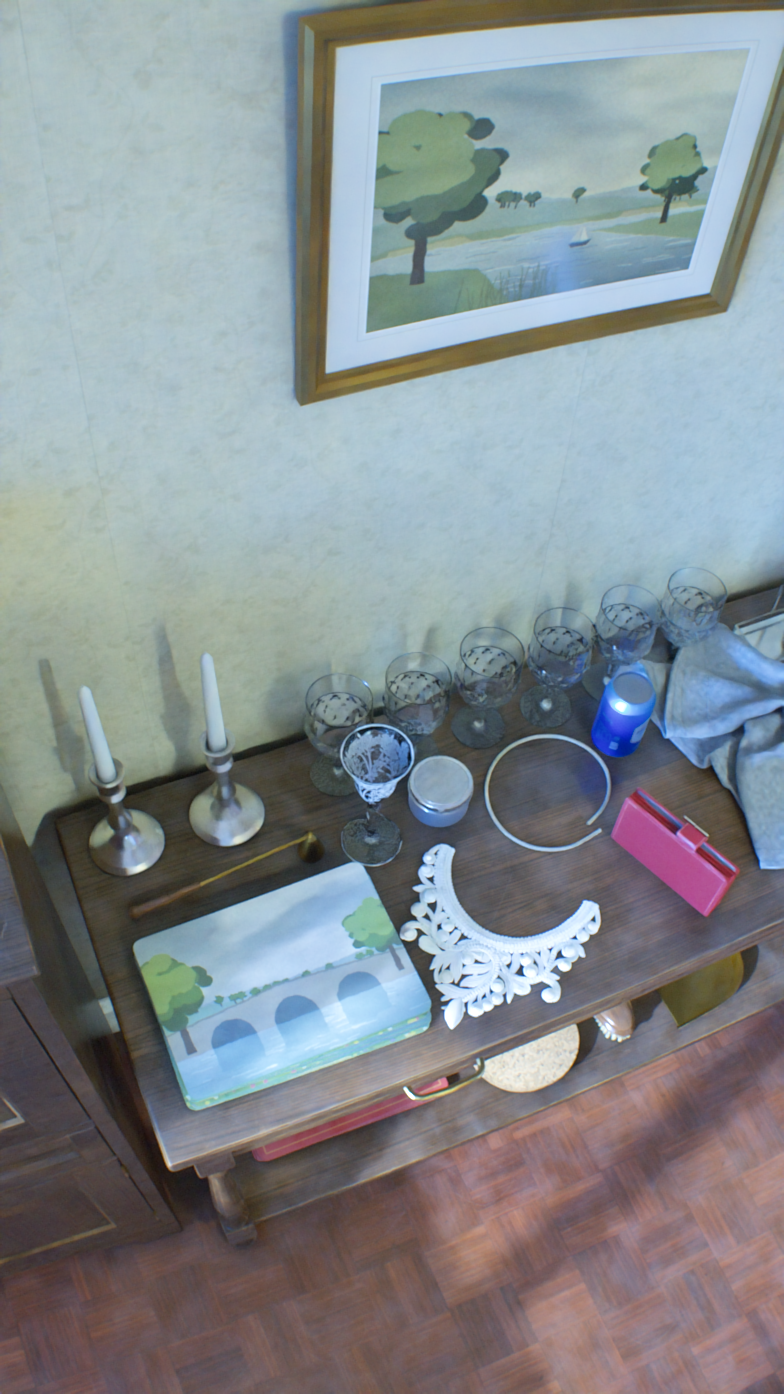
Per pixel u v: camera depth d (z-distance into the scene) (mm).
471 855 1468
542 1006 1349
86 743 1436
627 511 1493
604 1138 2019
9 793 1454
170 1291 1845
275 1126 1260
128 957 1377
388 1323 1822
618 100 963
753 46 957
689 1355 1782
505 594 1533
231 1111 1268
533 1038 1474
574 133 978
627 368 1279
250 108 871
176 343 1028
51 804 1507
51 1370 1754
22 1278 1846
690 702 1600
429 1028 1332
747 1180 1966
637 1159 1995
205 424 1116
